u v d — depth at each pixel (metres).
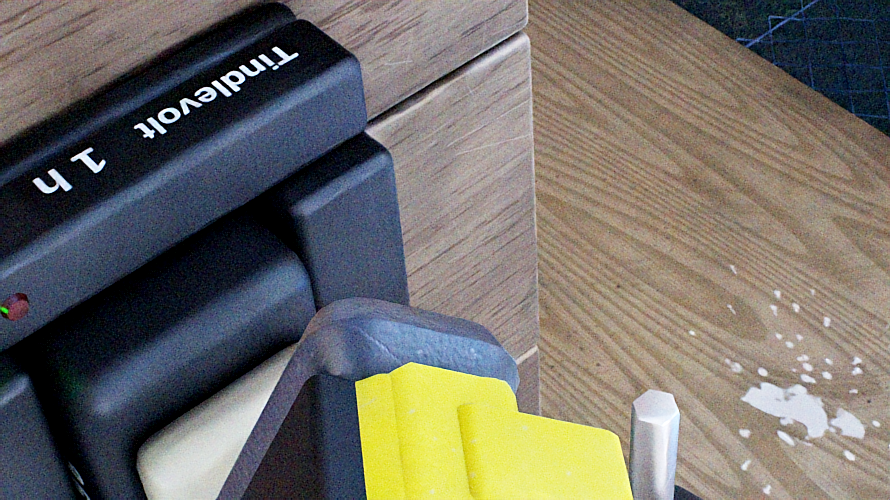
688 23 1.033
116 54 0.413
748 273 0.877
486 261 0.581
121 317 0.399
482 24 0.508
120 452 0.398
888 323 0.846
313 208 0.420
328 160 0.429
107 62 0.412
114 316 0.399
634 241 0.900
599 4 1.052
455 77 0.515
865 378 0.821
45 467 0.402
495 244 0.579
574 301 0.871
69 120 0.406
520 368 0.641
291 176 0.425
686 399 0.819
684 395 0.821
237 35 0.426
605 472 0.091
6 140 0.403
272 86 0.410
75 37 0.401
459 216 0.555
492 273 0.588
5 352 0.389
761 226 0.902
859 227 0.896
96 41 0.406
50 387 0.394
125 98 0.411
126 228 0.391
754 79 0.990
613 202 0.923
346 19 0.464
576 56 1.016
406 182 0.524
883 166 0.929
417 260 0.552
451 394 0.091
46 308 0.387
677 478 0.785
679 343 0.846
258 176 0.413
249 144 0.405
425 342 0.092
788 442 0.796
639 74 1.000
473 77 0.519
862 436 0.794
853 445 0.792
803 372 0.826
